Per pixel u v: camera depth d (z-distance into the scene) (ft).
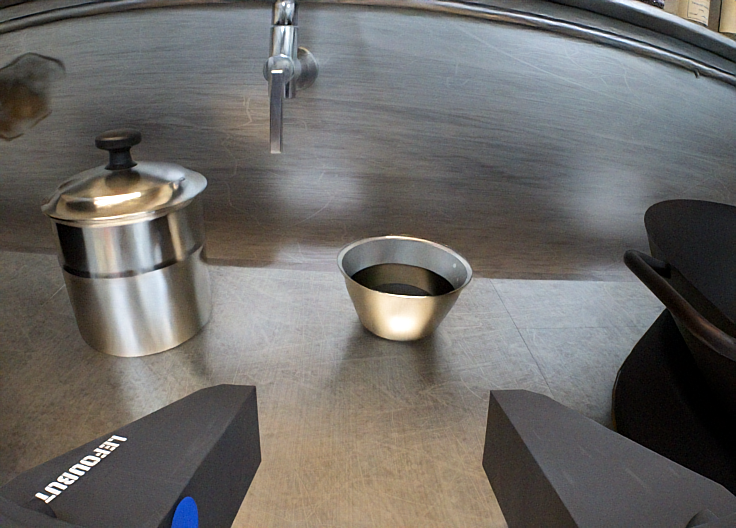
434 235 2.023
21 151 1.710
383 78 1.706
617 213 2.015
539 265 2.121
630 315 1.469
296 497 0.748
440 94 1.744
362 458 0.855
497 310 1.462
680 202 1.160
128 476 0.205
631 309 1.511
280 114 1.309
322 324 1.315
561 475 0.223
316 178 1.879
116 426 0.833
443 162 1.873
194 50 1.605
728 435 0.605
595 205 1.991
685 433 0.672
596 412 0.998
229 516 0.270
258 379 1.057
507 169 1.897
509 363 1.190
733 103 1.760
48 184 1.799
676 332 0.949
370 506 0.744
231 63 1.642
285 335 1.245
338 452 0.866
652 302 1.571
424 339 1.281
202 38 1.586
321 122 1.774
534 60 1.687
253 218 1.944
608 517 0.177
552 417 0.304
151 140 1.756
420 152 1.850
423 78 1.712
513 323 1.390
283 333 1.253
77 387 0.916
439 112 1.777
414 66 1.689
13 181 1.772
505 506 0.290
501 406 0.330
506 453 0.303
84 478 0.193
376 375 1.115
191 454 0.241
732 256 1.176
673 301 0.497
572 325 1.392
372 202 1.939
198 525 0.215
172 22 1.544
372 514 0.727
